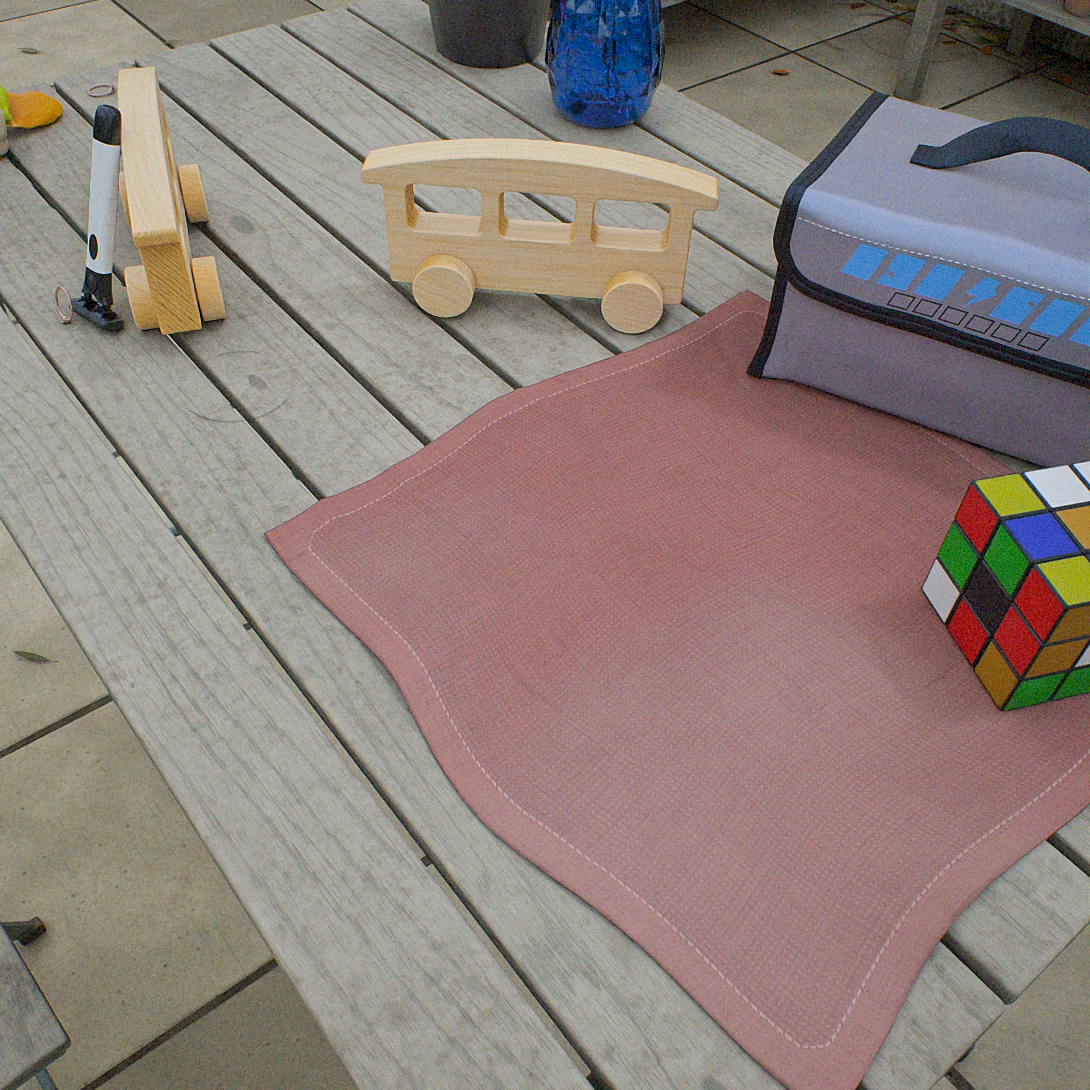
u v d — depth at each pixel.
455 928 0.398
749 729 0.458
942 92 2.538
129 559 0.515
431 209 0.743
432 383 0.612
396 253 0.639
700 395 0.608
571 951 0.393
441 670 0.473
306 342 0.634
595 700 0.466
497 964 0.390
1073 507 0.452
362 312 0.656
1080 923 0.407
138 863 1.175
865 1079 0.367
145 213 0.560
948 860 0.419
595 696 0.467
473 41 0.873
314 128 0.813
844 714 0.466
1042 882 0.417
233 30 2.653
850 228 0.535
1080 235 0.517
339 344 0.634
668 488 0.557
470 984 0.384
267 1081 1.030
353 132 0.810
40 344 0.629
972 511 0.462
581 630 0.492
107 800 1.226
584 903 0.406
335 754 0.446
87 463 0.559
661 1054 0.370
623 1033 0.374
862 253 0.538
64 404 0.590
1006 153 0.542
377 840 0.421
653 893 0.407
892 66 2.626
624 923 0.399
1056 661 0.445
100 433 1.645
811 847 0.423
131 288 0.610
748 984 0.386
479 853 0.418
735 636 0.491
